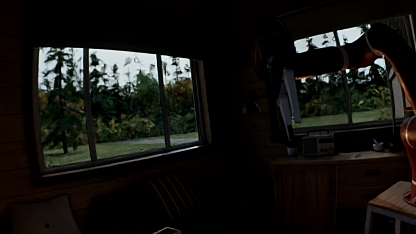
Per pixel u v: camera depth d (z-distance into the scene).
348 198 1.351
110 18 1.538
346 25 1.585
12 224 0.873
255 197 1.929
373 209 0.780
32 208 0.979
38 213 0.976
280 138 2.131
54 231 0.967
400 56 0.504
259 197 1.906
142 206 1.445
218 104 2.415
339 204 1.398
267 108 2.248
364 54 0.636
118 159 1.643
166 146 2.024
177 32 2.034
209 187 2.206
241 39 2.380
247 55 2.330
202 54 2.255
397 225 0.889
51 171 1.243
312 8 1.783
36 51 1.201
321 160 1.501
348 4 1.536
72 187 1.274
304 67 0.662
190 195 1.751
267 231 1.781
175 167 1.930
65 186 1.236
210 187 2.216
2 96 0.965
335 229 1.434
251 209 1.665
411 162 0.690
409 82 0.505
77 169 1.378
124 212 1.346
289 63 0.433
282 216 1.731
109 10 1.532
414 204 0.645
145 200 1.508
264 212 1.717
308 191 1.581
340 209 1.537
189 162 2.051
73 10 1.306
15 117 1.023
